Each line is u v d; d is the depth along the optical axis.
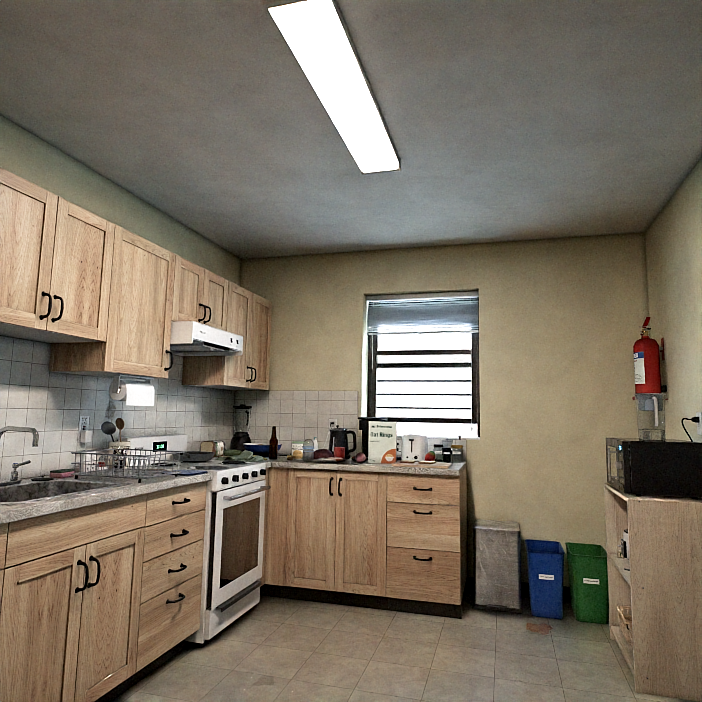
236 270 4.513
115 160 2.820
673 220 3.126
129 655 2.267
